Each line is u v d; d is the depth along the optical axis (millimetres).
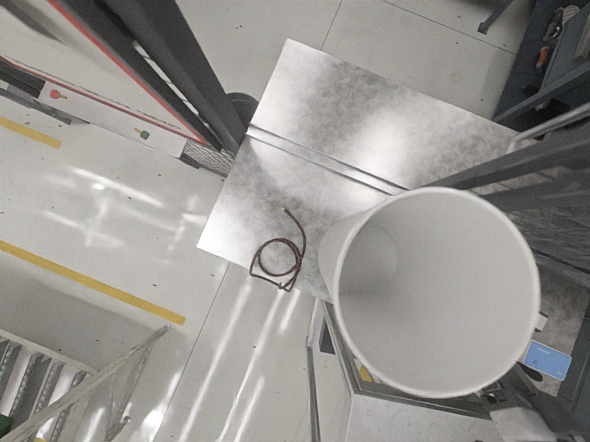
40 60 391
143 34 221
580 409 841
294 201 483
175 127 474
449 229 283
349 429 435
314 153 488
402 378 207
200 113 414
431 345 262
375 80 497
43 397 925
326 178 486
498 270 235
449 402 473
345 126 491
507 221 201
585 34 856
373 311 385
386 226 463
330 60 497
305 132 490
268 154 487
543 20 1349
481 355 218
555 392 472
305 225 481
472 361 218
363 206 484
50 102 527
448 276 313
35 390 935
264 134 489
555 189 215
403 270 441
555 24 1312
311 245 479
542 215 488
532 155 218
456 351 238
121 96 407
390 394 461
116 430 1323
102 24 214
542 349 449
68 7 188
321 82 495
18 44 353
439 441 436
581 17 939
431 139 492
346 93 495
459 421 438
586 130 179
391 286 451
